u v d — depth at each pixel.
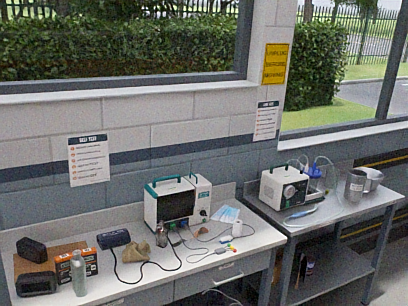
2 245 1.682
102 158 1.793
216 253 1.767
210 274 1.765
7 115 1.531
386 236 2.532
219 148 2.126
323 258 2.696
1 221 1.673
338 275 2.536
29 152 1.625
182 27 6.338
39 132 1.616
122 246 1.785
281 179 2.109
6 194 1.641
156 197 1.790
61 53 5.392
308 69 7.874
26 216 1.719
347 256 2.734
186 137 1.991
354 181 2.271
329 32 7.773
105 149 1.785
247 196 2.307
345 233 3.028
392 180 3.139
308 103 8.249
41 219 1.759
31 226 1.717
